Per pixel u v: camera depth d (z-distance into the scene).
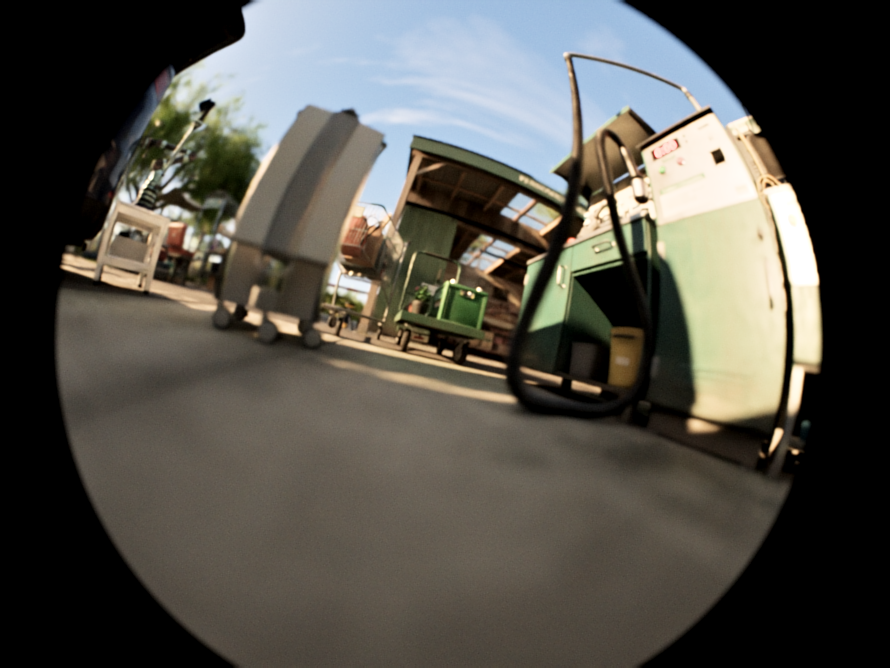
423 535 0.133
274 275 0.621
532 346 1.470
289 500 0.124
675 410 0.514
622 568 0.083
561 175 1.761
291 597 0.051
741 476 0.138
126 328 0.188
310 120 0.513
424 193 3.778
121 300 0.284
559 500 0.199
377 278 2.093
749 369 0.233
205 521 0.063
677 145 0.398
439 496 0.189
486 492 0.208
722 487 0.139
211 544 0.052
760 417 0.159
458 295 1.582
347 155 0.630
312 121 0.518
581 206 3.051
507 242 4.109
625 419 0.707
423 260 3.729
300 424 0.246
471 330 1.581
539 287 0.535
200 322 0.544
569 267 1.224
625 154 0.630
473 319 1.611
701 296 0.439
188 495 0.070
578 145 0.577
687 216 0.465
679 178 0.455
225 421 0.175
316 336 0.780
